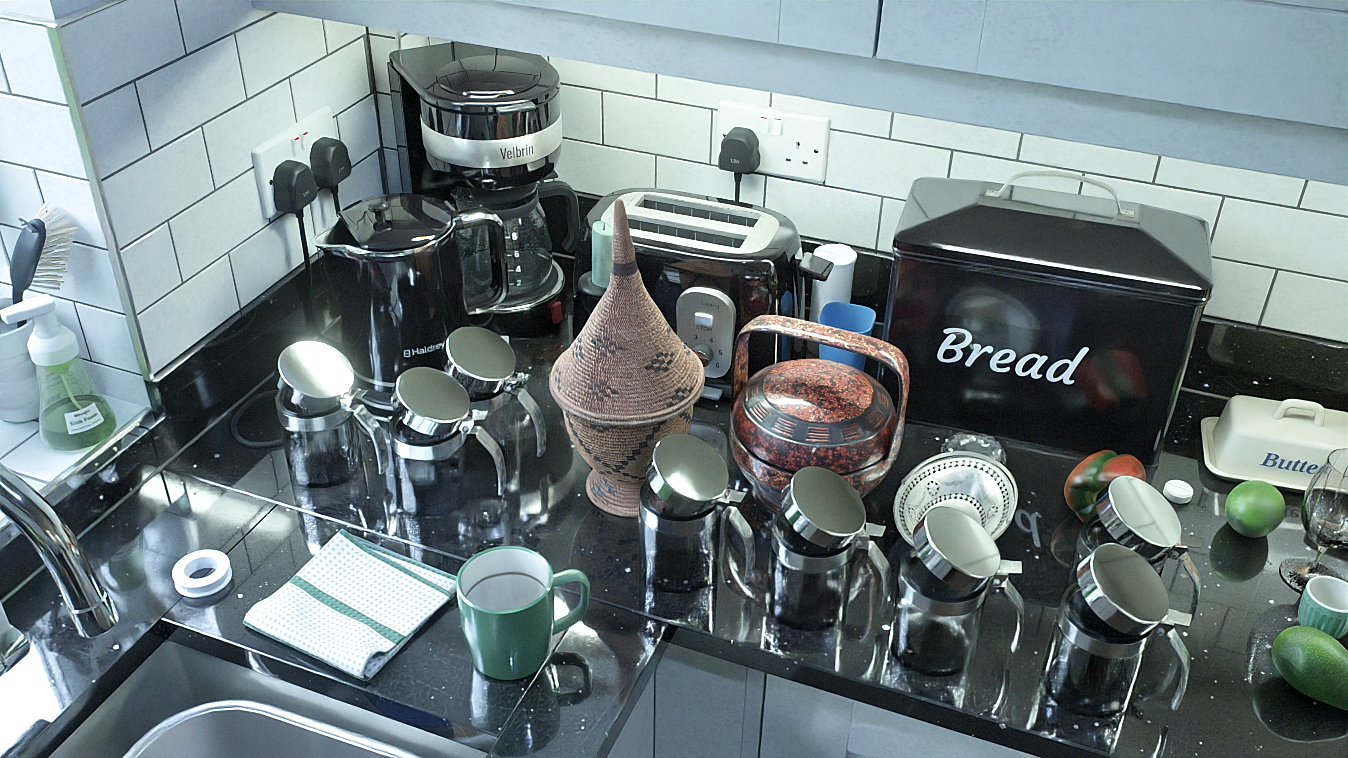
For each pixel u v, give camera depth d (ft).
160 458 4.511
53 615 3.914
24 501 2.703
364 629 3.835
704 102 5.209
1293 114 3.281
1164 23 3.282
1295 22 3.164
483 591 3.799
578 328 5.037
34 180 4.094
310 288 5.073
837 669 3.782
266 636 3.856
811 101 5.027
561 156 5.620
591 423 4.016
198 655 3.960
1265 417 4.543
